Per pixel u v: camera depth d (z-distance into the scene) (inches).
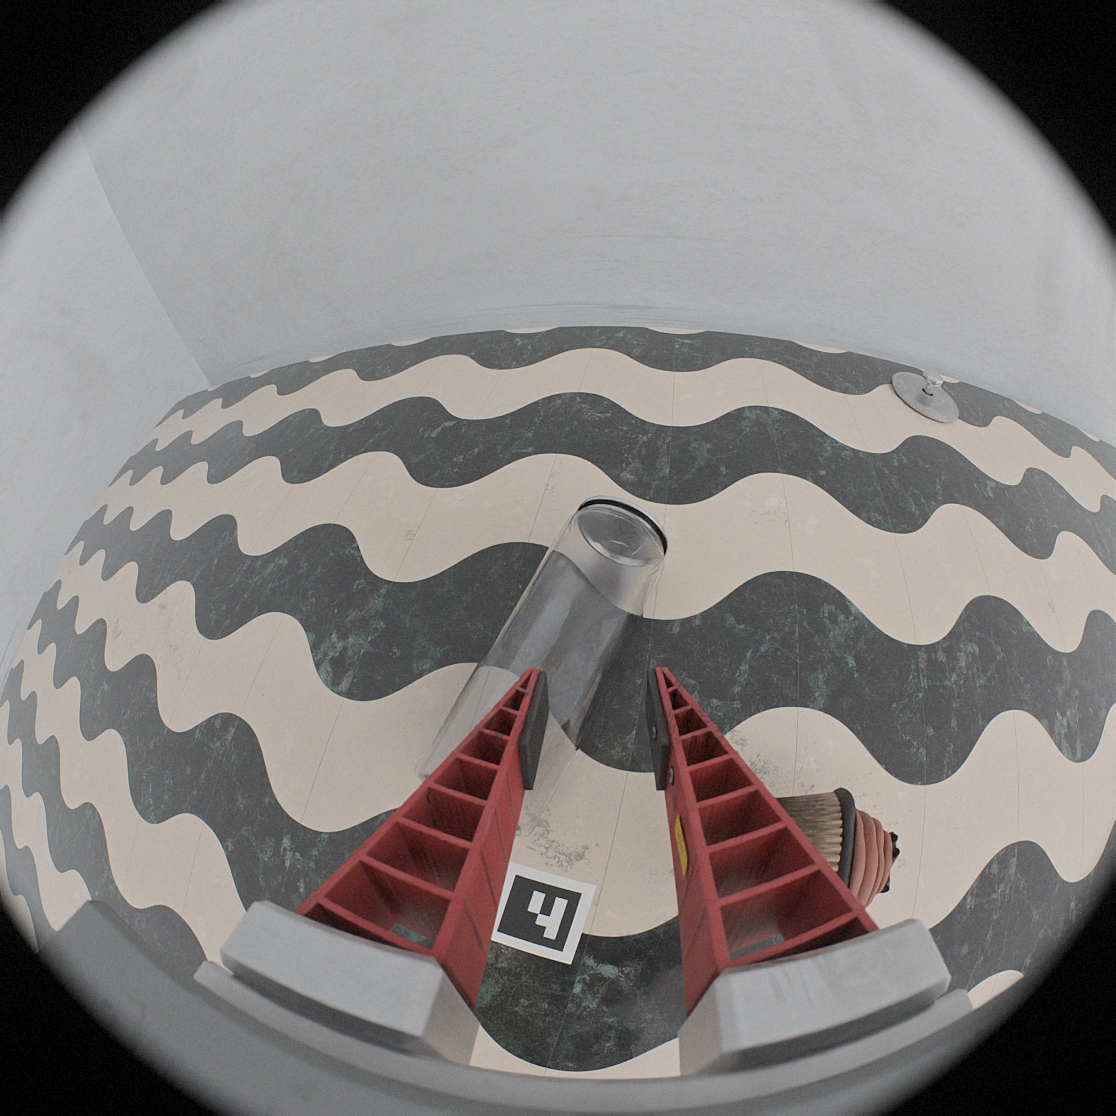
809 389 12.90
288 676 9.57
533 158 13.24
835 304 14.88
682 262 16.05
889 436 11.12
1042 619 6.50
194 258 18.66
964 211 7.87
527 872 6.48
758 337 15.30
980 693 6.26
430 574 10.71
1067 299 7.04
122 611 12.38
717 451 11.66
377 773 7.92
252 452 16.53
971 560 8.12
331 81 9.50
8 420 11.61
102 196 11.58
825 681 7.53
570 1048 4.16
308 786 7.84
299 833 7.18
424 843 2.18
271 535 12.80
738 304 16.90
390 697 8.92
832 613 8.33
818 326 16.18
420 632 9.78
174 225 15.95
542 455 12.59
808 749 6.85
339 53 8.14
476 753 3.22
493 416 14.17
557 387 14.62
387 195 15.49
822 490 10.30
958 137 5.30
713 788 2.72
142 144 9.41
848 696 7.23
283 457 15.53
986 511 8.81
